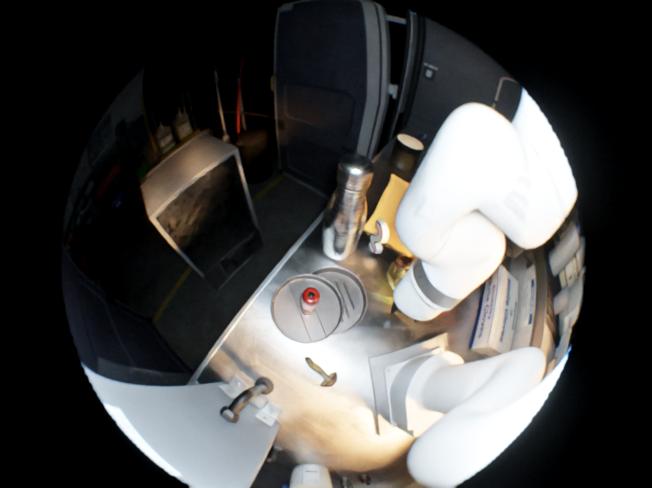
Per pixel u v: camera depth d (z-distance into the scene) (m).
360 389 0.300
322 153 1.355
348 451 0.233
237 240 1.182
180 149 0.781
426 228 0.139
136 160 1.506
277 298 0.338
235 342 0.324
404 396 0.228
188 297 1.280
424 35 0.203
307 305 0.276
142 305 1.182
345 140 1.136
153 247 1.440
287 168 1.719
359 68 0.649
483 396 0.075
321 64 0.720
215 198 0.838
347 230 0.316
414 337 0.345
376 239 0.388
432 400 0.185
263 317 0.350
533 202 0.057
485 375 0.121
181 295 1.279
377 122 0.910
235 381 0.287
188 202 0.713
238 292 1.337
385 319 0.360
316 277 0.355
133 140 1.215
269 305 0.361
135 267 1.327
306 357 0.316
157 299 1.233
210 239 0.976
